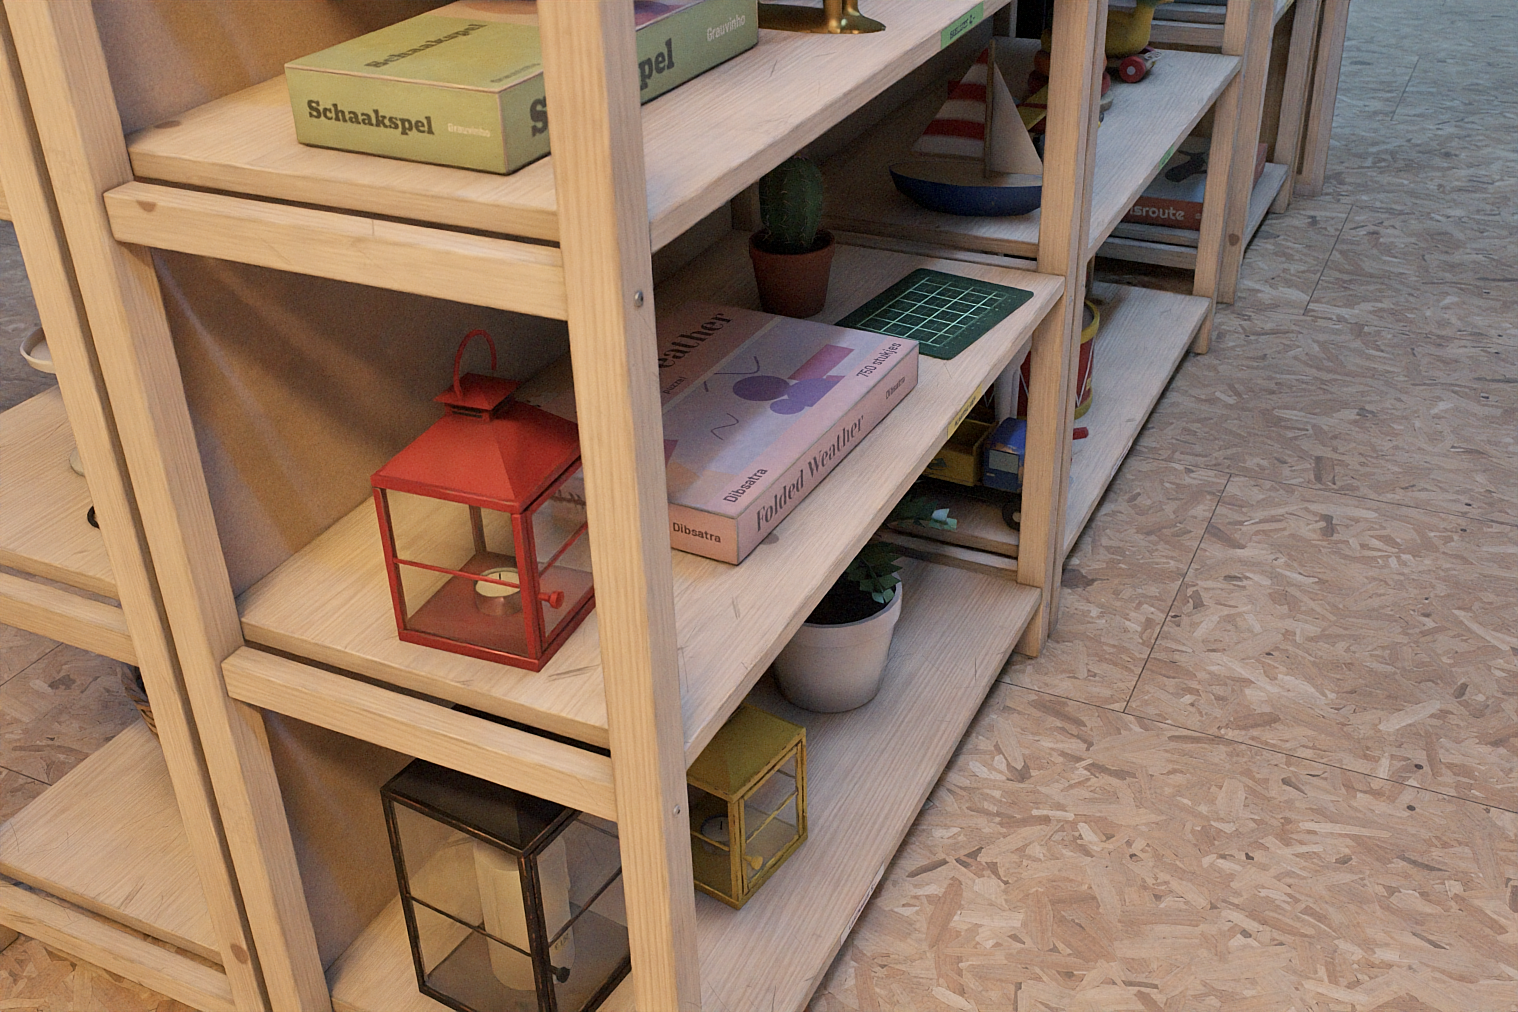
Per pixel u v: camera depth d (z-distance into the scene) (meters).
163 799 1.516
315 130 0.906
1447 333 2.562
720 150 0.886
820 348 1.354
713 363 1.335
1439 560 1.982
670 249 1.620
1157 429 2.310
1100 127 2.010
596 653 1.051
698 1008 1.063
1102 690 1.775
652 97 0.972
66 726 1.783
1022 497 1.736
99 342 0.972
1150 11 2.148
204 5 0.993
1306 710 1.732
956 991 1.404
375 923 1.364
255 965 1.263
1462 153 3.335
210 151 0.918
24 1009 1.423
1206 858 1.538
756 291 1.581
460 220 0.841
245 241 0.881
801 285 1.494
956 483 1.918
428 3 1.191
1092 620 1.894
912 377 1.365
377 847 1.356
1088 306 2.145
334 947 1.327
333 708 1.052
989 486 1.887
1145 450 2.256
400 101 0.866
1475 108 3.604
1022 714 1.743
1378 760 1.655
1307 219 3.030
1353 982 1.397
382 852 1.364
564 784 0.980
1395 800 1.601
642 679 0.895
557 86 0.731
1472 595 1.913
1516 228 2.952
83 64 0.887
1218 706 1.743
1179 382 2.441
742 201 1.718
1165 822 1.584
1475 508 2.087
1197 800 1.611
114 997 1.432
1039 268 1.597
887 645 1.582
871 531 1.197
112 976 1.454
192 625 1.070
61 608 1.154
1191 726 1.714
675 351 1.358
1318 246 2.908
